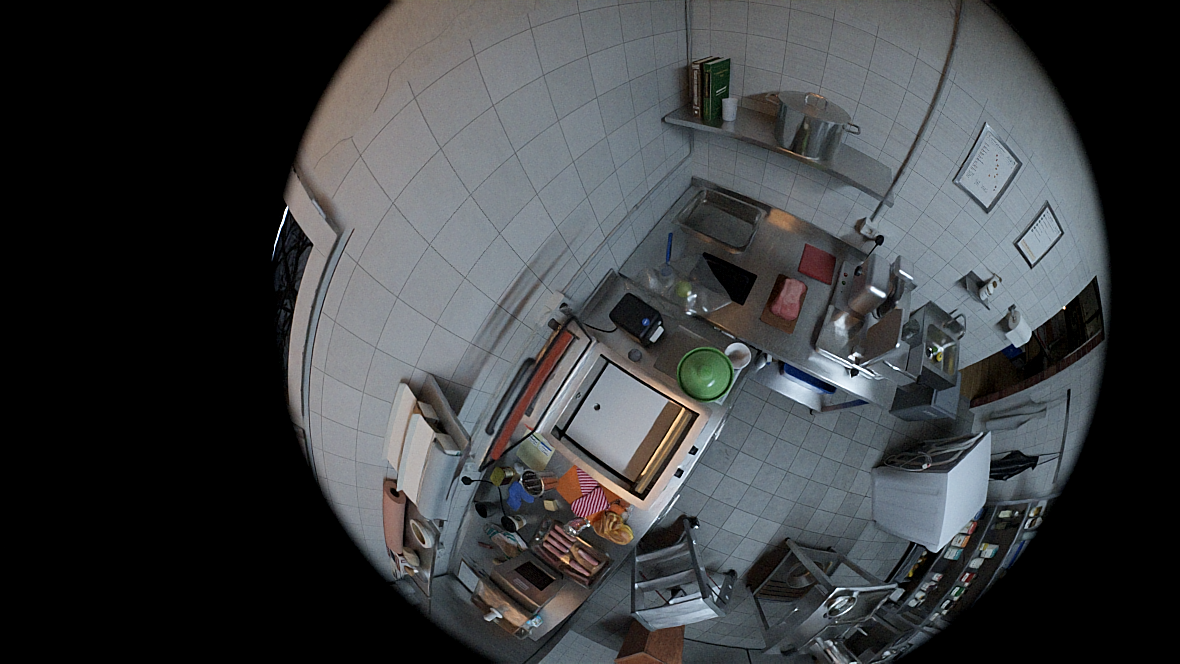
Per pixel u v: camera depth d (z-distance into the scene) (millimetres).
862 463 1443
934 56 263
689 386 770
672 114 874
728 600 672
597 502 727
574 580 486
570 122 573
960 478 583
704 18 594
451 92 228
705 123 829
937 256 870
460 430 373
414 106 166
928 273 975
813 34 488
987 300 719
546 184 625
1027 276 437
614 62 549
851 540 1107
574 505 720
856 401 1117
